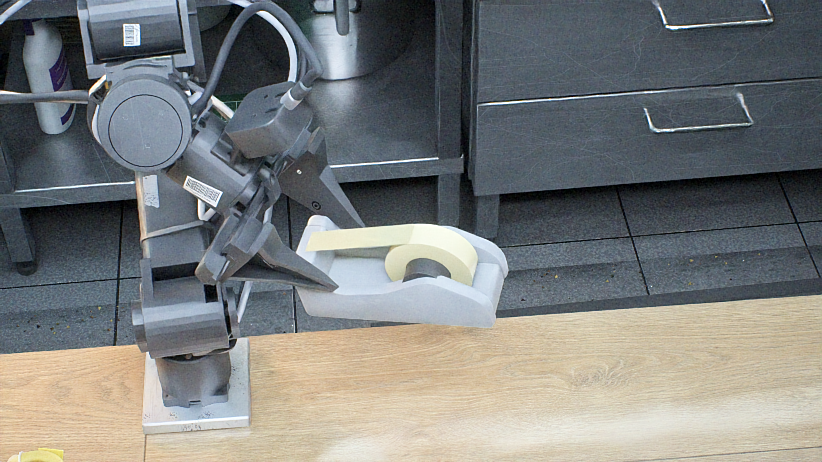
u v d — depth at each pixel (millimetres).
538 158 2341
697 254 2504
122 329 2397
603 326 1272
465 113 2390
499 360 1246
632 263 2490
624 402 1211
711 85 2275
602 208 2588
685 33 2190
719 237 2532
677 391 1219
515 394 1219
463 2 2173
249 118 976
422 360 1247
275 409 1211
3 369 1245
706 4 2155
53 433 1195
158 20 991
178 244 1136
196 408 1195
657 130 2268
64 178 2366
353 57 2508
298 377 1235
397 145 2414
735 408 1205
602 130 2312
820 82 2288
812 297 1293
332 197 1079
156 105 946
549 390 1221
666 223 2559
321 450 1180
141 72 973
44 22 2338
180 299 1103
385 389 1224
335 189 1079
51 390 1228
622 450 1176
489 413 1205
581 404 1210
